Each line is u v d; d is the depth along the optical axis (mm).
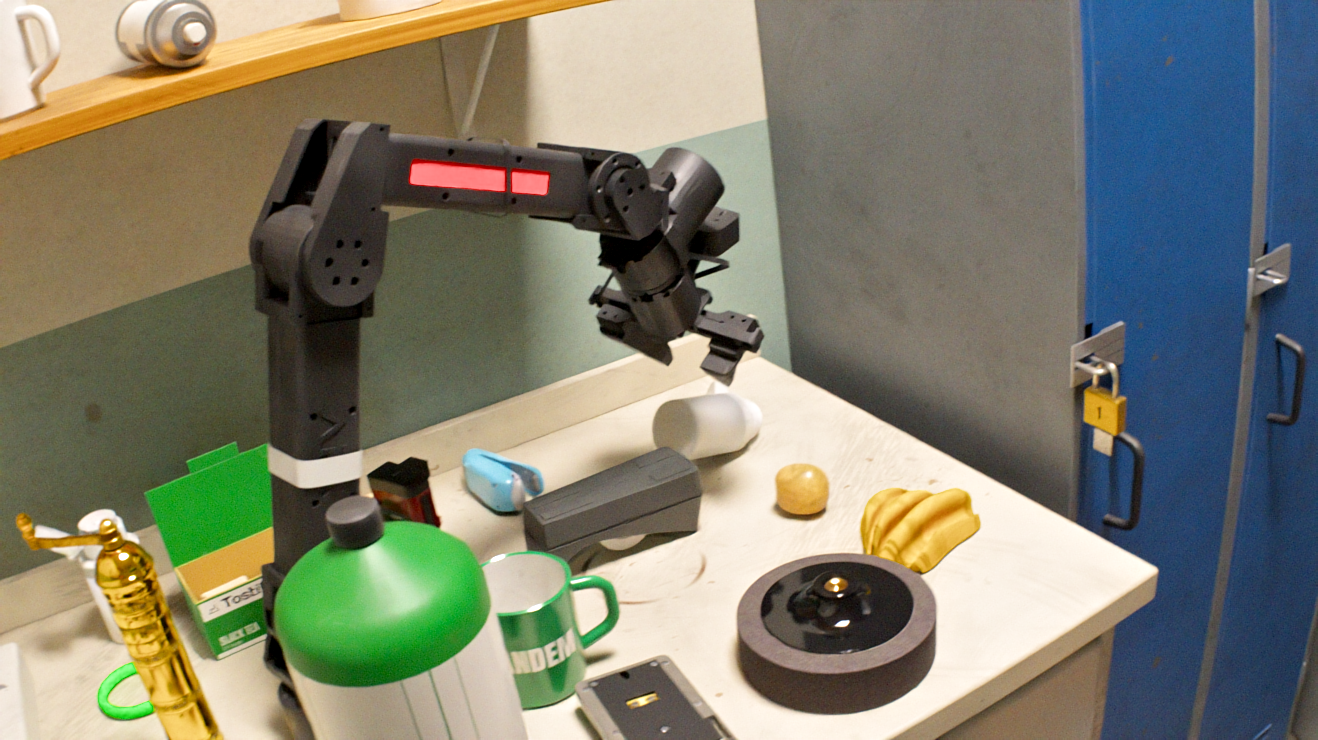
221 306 1062
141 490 1073
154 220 1004
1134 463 1040
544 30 1138
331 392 757
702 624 935
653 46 1204
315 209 717
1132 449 1036
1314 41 1067
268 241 740
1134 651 1222
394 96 1084
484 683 636
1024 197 989
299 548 771
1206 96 991
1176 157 992
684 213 954
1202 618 1288
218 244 1042
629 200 898
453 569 629
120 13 898
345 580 608
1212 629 1311
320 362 746
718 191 979
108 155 963
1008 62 950
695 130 1261
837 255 1269
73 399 1012
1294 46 1049
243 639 965
